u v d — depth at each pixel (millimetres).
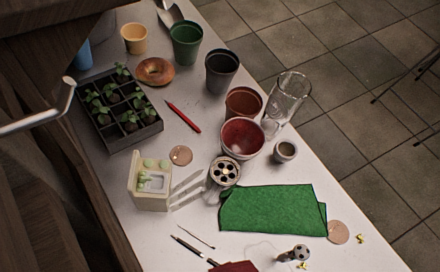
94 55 737
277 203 599
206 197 570
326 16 2236
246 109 676
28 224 361
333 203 619
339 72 1995
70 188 582
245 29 2098
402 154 1745
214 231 571
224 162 502
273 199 602
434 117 1890
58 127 374
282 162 638
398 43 2169
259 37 2075
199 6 2168
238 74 752
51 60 292
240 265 529
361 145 1748
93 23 282
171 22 809
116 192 587
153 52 759
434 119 1883
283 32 2119
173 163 626
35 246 350
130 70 726
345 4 2316
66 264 345
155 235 558
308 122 1788
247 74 755
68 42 285
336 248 577
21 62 278
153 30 794
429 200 1627
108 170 606
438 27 2279
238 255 555
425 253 1493
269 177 632
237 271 524
